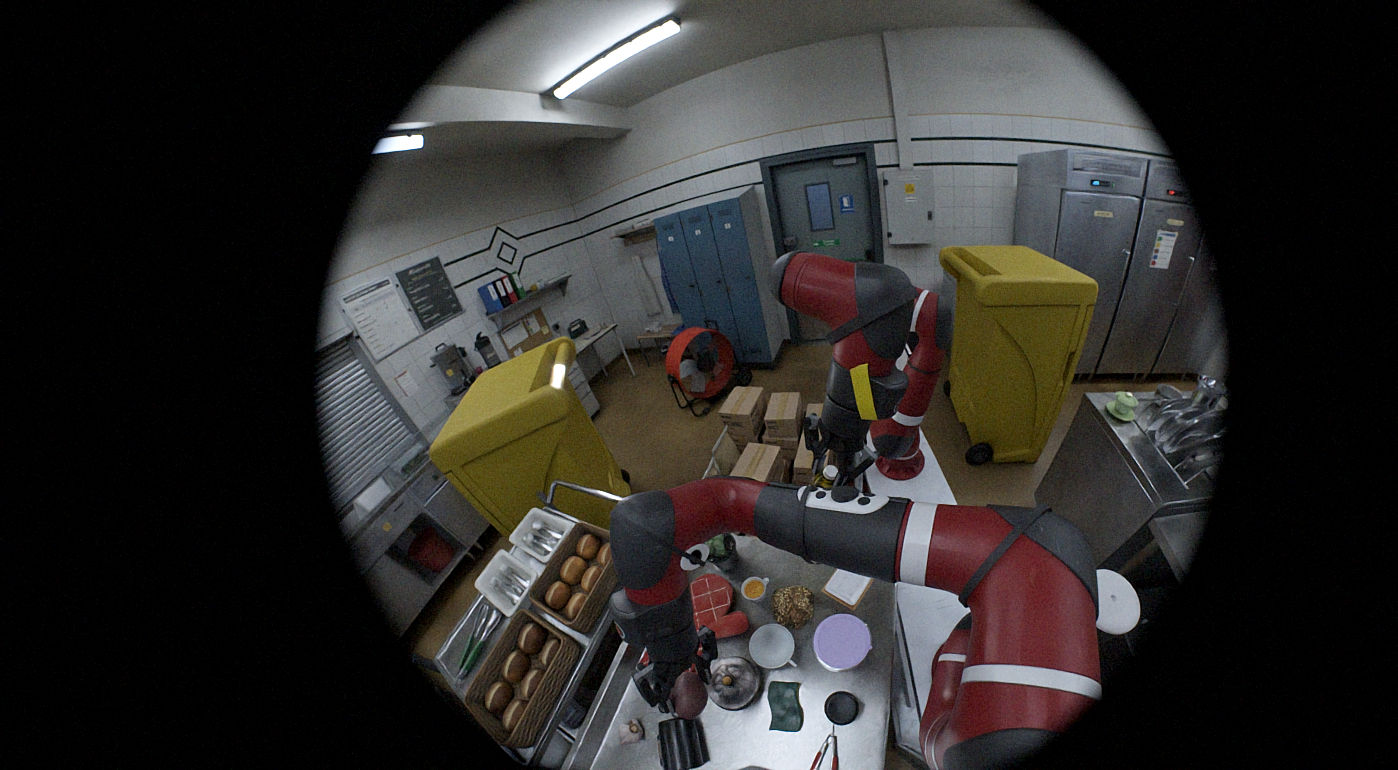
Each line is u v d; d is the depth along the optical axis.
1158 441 0.691
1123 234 1.420
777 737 0.420
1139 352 1.795
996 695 0.119
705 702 0.319
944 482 1.054
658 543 0.297
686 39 1.557
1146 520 0.588
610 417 3.179
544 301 3.141
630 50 1.410
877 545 0.266
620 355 4.464
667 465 2.429
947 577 0.225
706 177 2.880
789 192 2.891
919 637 0.642
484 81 1.127
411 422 1.701
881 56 1.852
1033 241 2.027
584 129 2.204
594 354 3.844
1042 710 0.095
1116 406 0.846
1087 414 0.978
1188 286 1.350
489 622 0.586
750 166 2.727
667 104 2.478
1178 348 1.615
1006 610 0.162
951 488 1.761
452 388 1.972
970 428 1.817
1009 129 1.880
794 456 2.058
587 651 0.562
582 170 3.066
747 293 2.934
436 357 1.812
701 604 0.671
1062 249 1.670
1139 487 0.644
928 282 2.941
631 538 0.291
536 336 3.048
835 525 0.299
